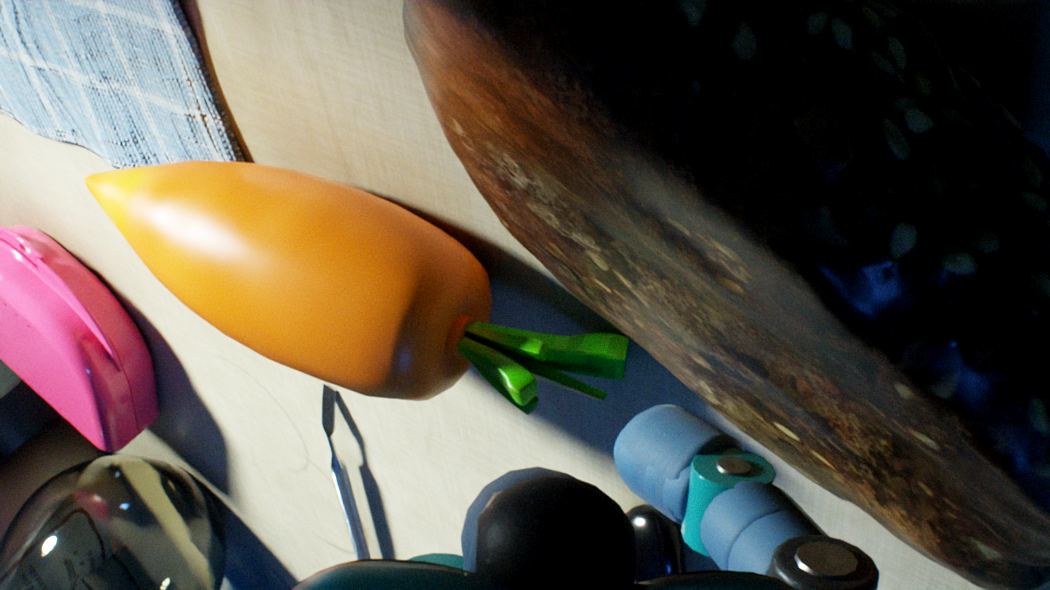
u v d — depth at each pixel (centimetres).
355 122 25.7
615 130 11.6
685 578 10.9
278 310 24.5
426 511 36.4
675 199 11.8
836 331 11.5
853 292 10.9
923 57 11.9
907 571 23.5
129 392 42.6
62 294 40.3
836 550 17.0
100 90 32.1
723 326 15.6
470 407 30.5
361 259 24.0
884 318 11.0
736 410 18.7
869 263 10.7
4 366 50.9
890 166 10.9
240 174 26.1
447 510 35.3
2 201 43.4
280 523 46.0
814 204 10.6
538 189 16.4
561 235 17.6
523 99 12.8
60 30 31.6
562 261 19.3
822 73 11.0
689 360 18.3
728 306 14.7
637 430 20.5
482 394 29.7
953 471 12.9
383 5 22.7
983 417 11.1
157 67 29.4
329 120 26.3
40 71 34.0
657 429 20.3
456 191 25.0
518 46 11.7
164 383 44.3
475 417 30.6
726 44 10.8
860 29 11.4
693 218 11.9
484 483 32.7
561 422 28.2
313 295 24.0
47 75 33.9
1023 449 11.1
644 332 19.1
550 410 28.1
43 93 34.7
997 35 15.3
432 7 12.8
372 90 24.6
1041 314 11.0
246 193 25.4
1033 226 11.2
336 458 36.7
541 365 24.4
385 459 35.8
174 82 29.3
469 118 15.8
